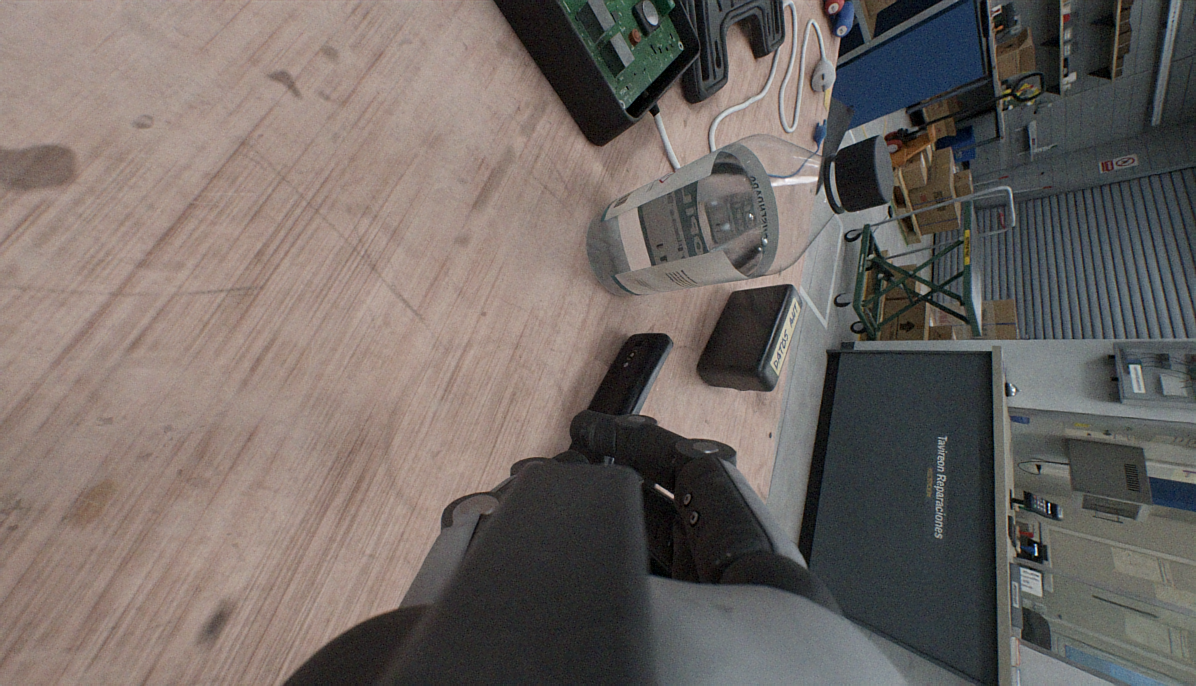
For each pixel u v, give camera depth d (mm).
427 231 225
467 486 234
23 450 133
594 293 308
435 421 223
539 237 276
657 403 352
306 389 185
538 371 270
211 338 164
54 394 138
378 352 206
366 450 200
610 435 132
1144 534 3377
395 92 218
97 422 144
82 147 144
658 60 316
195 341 161
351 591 193
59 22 142
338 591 189
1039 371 2105
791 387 2368
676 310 377
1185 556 3189
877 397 2387
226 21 172
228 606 164
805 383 2511
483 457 241
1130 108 4694
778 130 553
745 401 456
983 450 1922
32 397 135
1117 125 4880
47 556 135
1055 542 3696
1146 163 4679
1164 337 3845
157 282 155
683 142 398
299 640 179
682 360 380
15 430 132
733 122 469
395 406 210
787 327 366
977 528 1799
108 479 145
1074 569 3540
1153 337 3895
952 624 1703
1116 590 1614
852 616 1948
